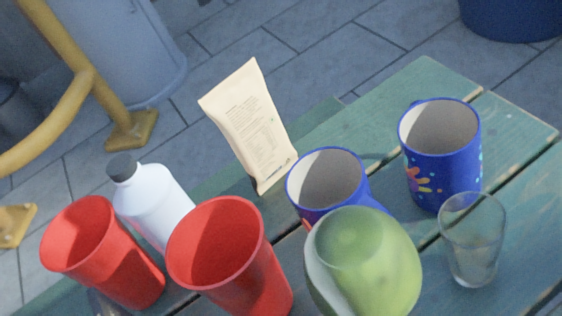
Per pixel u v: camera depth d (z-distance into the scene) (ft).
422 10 6.595
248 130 1.687
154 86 7.163
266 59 7.121
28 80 8.355
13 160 5.345
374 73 6.040
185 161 6.188
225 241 1.539
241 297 1.316
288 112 6.115
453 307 1.391
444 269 1.481
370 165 1.873
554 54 5.170
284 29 7.522
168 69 7.231
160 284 1.791
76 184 6.721
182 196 1.638
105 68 6.750
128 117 6.792
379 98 2.109
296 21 7.561
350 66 6.305
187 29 8.743
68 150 7.415
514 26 5.294
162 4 8.801
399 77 2.155
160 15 8.903
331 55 6.618
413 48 6.106
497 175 1.636
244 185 2.044
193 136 6.485
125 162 1.481
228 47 7.758
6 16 7.579
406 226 1.635
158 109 7.255
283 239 1.785
